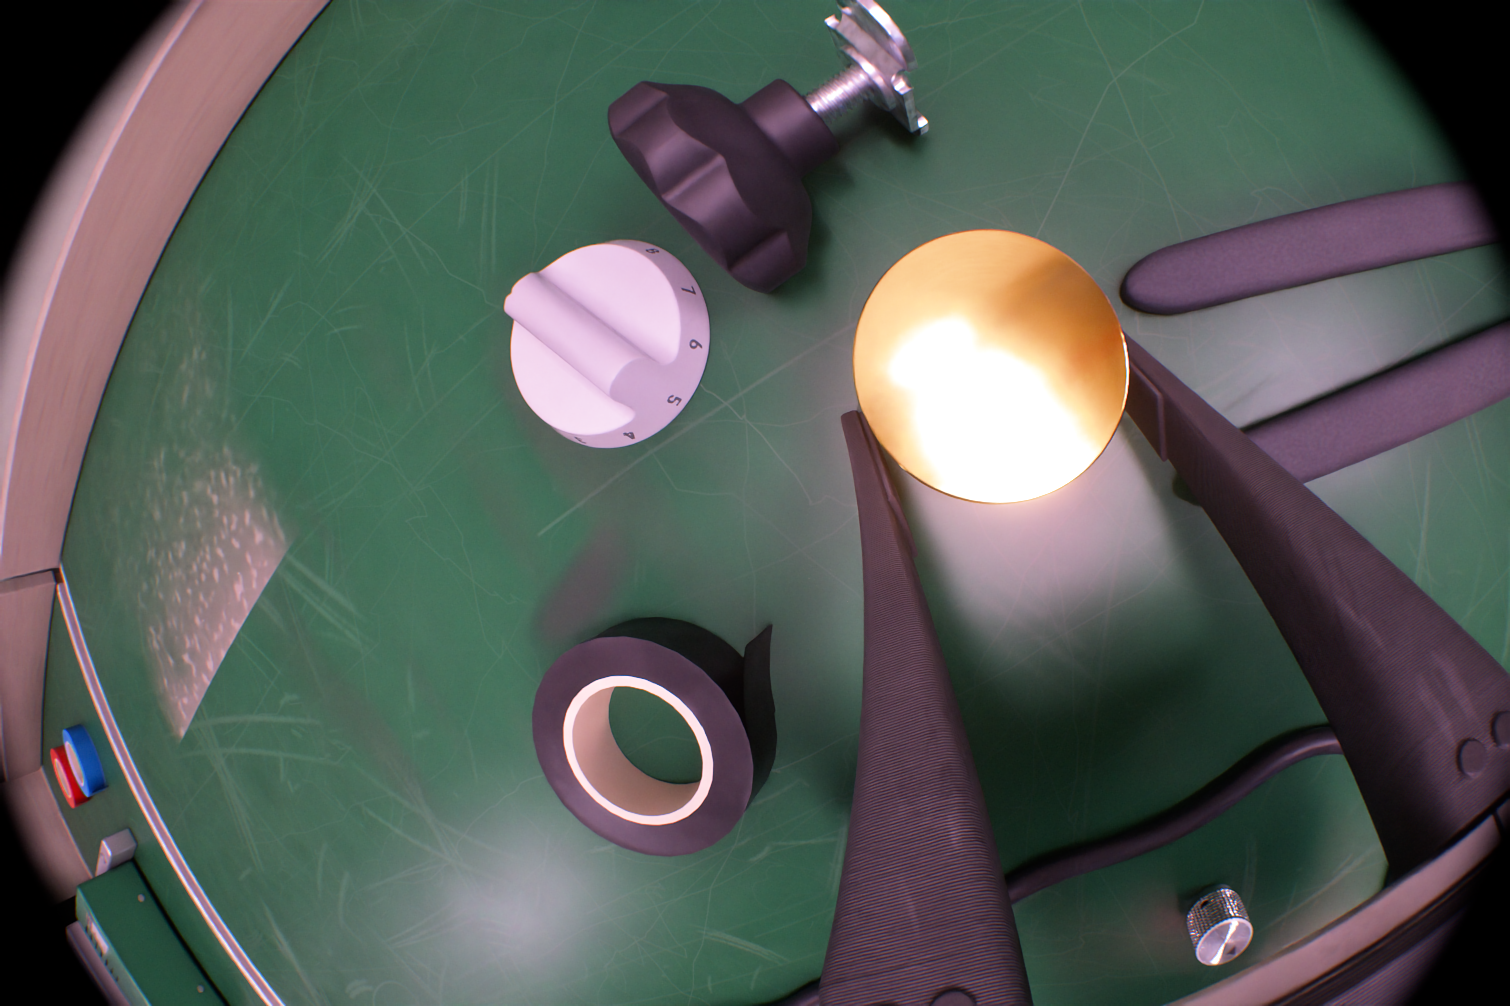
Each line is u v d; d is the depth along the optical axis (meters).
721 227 0.109
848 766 0.161
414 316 0.181
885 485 0.113
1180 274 0.118
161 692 0.262
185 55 0.149
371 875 0.221
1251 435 0.119
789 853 0.168
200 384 0.219
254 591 0.218
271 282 0.200
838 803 0.163
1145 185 0.125
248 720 0.233
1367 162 0.104
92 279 0.197
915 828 0.071
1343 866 0.125
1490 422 0.101
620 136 0.107
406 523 0.190
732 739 0.148
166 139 0.177
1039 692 0.146
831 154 0.121
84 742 0.322
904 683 0.085
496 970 0.209
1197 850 0.139
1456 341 0.103
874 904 0.066
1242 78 0.111
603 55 0.155
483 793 0.195
